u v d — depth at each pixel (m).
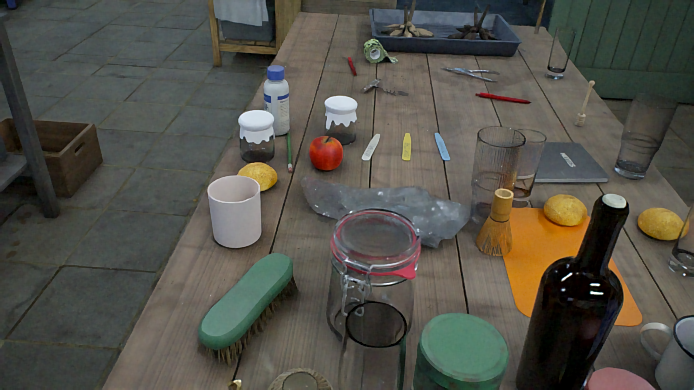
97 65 3.651
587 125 1.316
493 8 5.340
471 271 0.852
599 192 1.065
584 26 3.316
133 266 2.018
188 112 3.118
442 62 1.640
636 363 0.715
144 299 1.882
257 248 0.876
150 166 2.612
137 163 2.629
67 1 4.895
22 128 2.012
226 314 0.686
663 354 0.682
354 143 1.187
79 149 2.437
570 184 1.085
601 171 1.108
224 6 3.425
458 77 1.543
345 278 0.628
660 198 1.055
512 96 1.447
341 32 1.842
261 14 3.434
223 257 0.854
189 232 0.903
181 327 0.732
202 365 0.682
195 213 0.948
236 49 3.668
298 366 0.687
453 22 1.941
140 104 3.178
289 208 0.972
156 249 2.104
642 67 3.426
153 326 0.731
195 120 3.038
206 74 3.609
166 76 3.546
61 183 2.326
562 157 1.151
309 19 1.954
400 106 1.360
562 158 1.147
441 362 0.519
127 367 0.674
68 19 4.458
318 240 0.900
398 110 1.340
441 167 1.117
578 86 1.527
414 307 0.782
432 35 1.825
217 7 3.437
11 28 4.207
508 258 0.881
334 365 0.690
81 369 1.632
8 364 1.633
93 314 1.813
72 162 2.358
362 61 1.617
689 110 3.465
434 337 0.545
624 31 3.314
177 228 2.220
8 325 1.758
